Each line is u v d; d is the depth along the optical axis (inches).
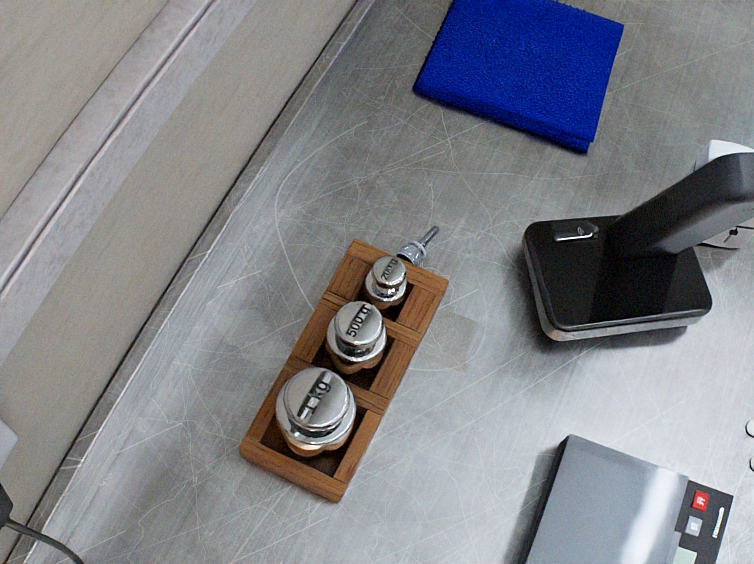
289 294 25.61
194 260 23.23
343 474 22.58
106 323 20.09
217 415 24.00
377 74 29.04
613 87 29.66
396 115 28.42
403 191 27.28
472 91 28.48
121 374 21.81
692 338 25.99
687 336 26.01
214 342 24.85
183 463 23.38
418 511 23.33
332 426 20.66
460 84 28.54
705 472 24.28
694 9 31.70
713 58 30.73
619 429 24.66
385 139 28.00
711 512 22.88
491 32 29.68
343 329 22.00
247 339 24.96
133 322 21.81
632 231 24.33
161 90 15.34
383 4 28.61
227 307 25.30
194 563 22.30
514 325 25.74
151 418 23.81
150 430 23.67
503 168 27.90
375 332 22.03
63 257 14.62
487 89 28.58
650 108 29.43
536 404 24.80
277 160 25.46
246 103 22.46
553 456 24.21
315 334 24.08
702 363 25.68
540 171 27.97
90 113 14.48
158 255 21.43
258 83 22.60
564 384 25.10
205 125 20.47
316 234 26.46
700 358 25.74
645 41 30.71
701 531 22.64
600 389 25.12
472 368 25.10
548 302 24.65
